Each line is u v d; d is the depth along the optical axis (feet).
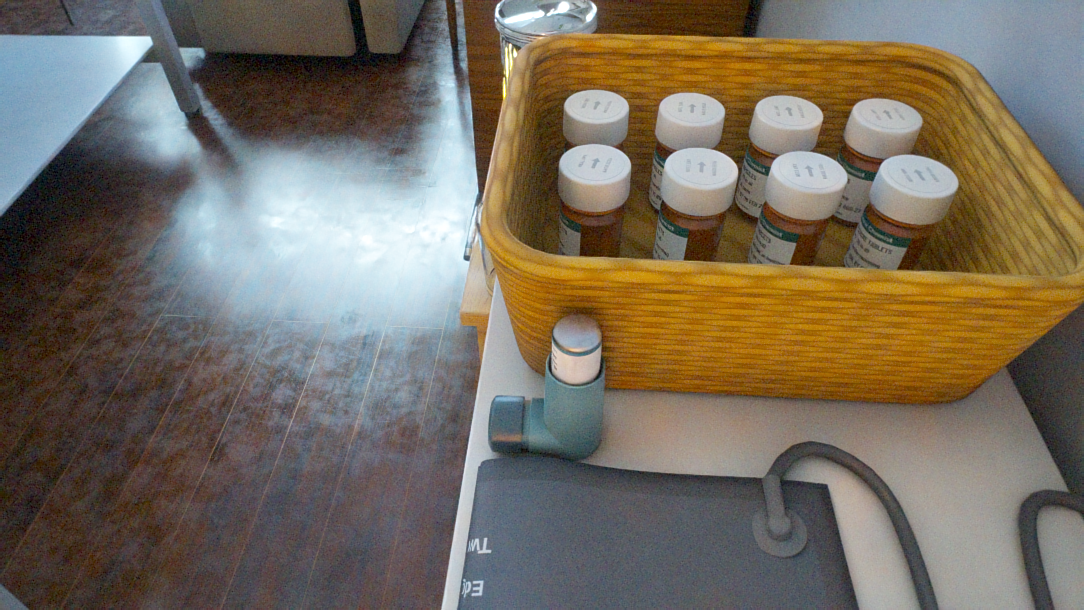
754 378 1.210
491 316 1.417
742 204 1.578
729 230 1.566
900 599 1.019
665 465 1.175
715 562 1.042
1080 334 1.235
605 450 1.196
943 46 1.757
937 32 1.791
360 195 6.160
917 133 1.410
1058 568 1.050
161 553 3.887
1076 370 1.241
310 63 7.868
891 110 1.444
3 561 3.859
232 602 3.697
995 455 1.186
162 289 5.348
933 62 1.476
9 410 4.567
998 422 1.232
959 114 1.430
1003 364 1.147
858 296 1.003
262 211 6.009
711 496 1.118
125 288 5.357
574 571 1.017
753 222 1.585
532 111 1.535
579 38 1.528
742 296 1.034
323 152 6.631
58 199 6.140
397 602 3.693
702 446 1.201
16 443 4.391
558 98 1.609
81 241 5.745
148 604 3.692
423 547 3.904
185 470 4.251
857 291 0.997
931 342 1.092
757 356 1.156
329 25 7.161
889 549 1.071
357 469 4.250
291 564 3.839
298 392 4.658
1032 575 1.024
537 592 0.989
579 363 1.014
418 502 4.095
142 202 6.105
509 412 1.169
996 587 1.030
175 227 5.864
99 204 6.088
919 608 1.010
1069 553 1.066
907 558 1.048
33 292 5.331
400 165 6.476
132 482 4.196
